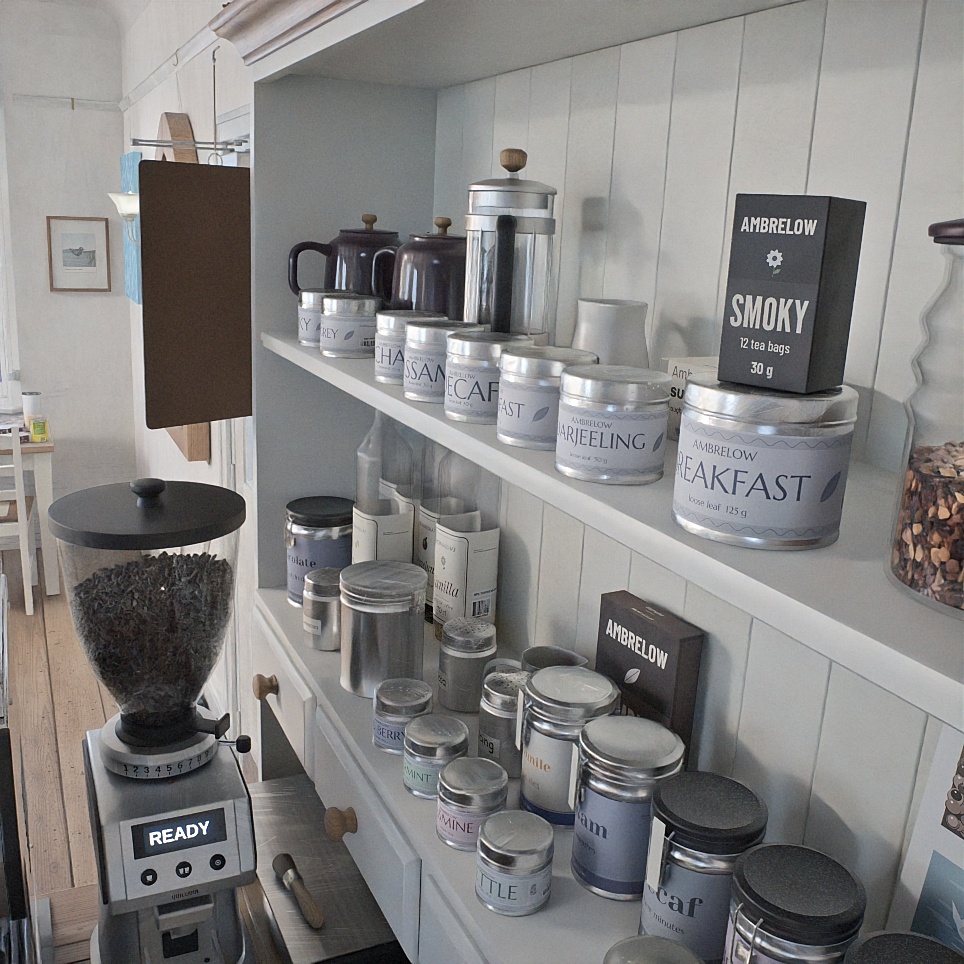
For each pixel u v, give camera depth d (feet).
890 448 2.280
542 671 3.022
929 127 2.114
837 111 2.347
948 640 1.314
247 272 4.546
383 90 4.367
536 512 3.889
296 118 4.234
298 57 3.492
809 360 1.598
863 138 2.282
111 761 3.530
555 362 2.262
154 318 4.236
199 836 3.406
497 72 3.884
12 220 15.991
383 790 3.124
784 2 2.459
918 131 2.141
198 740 3.619
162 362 4.312
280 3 3.384
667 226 2.992
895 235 2.228
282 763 5.011
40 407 15.540
